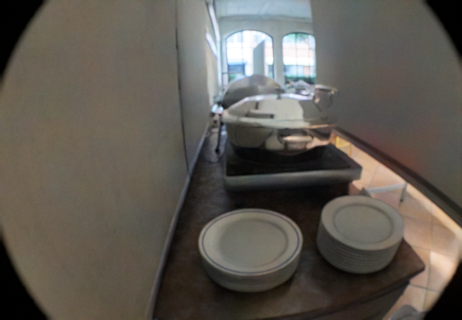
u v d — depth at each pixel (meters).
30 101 0.122
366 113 0.928
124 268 0.277
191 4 0.979
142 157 0.411
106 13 0.230
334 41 1.110
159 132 0.528
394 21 0.560
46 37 0.125
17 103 0.105
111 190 0.280
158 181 0.501
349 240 0.409
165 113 0.585
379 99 0.804
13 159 0.104
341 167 0.681
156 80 0.501
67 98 0.180
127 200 0.329
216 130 1.749
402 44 0.564
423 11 0.382
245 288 0.391
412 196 1.966
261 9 5.191
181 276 0.458
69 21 0.154
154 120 0.491
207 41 2.094
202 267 0.487
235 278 0.389
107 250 0.242
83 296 0.162
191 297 0.400
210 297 0.401
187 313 0.358
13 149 0.104
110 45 0.263
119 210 0.297
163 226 0.503
